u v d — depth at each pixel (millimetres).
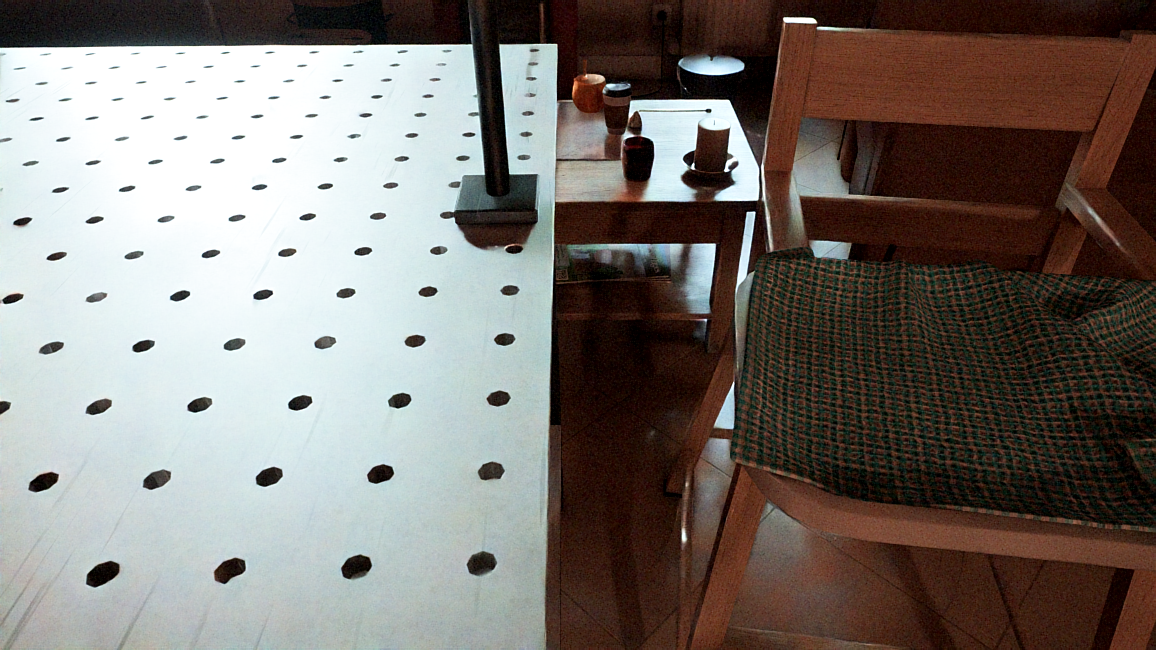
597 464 1439
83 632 276
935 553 1276
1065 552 413
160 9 1795
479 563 309
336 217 533
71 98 728
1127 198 1294
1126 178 1274
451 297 452
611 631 1159
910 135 1316
